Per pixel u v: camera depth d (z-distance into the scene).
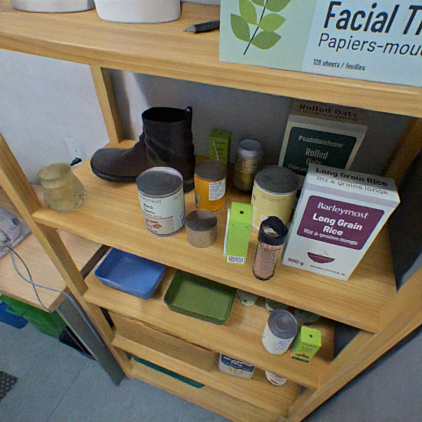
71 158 1.035
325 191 0.396
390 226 0.657
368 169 0.676
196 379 1.033
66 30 0.341
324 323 0.818
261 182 0.534
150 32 0.352
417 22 0.208
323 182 0.397
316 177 0.405
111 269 0.923
